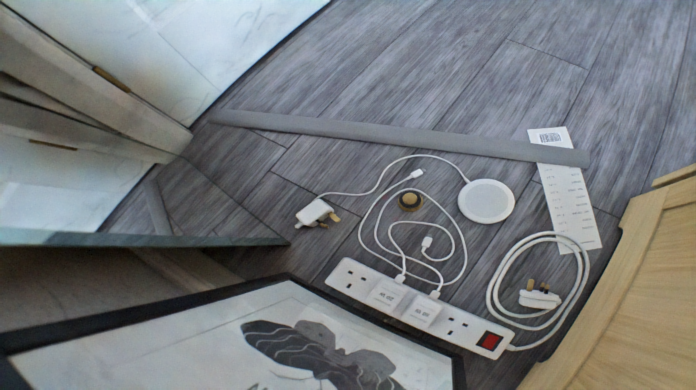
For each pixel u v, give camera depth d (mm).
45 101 328
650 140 597
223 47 566
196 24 482
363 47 692
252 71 675
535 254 520
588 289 494
